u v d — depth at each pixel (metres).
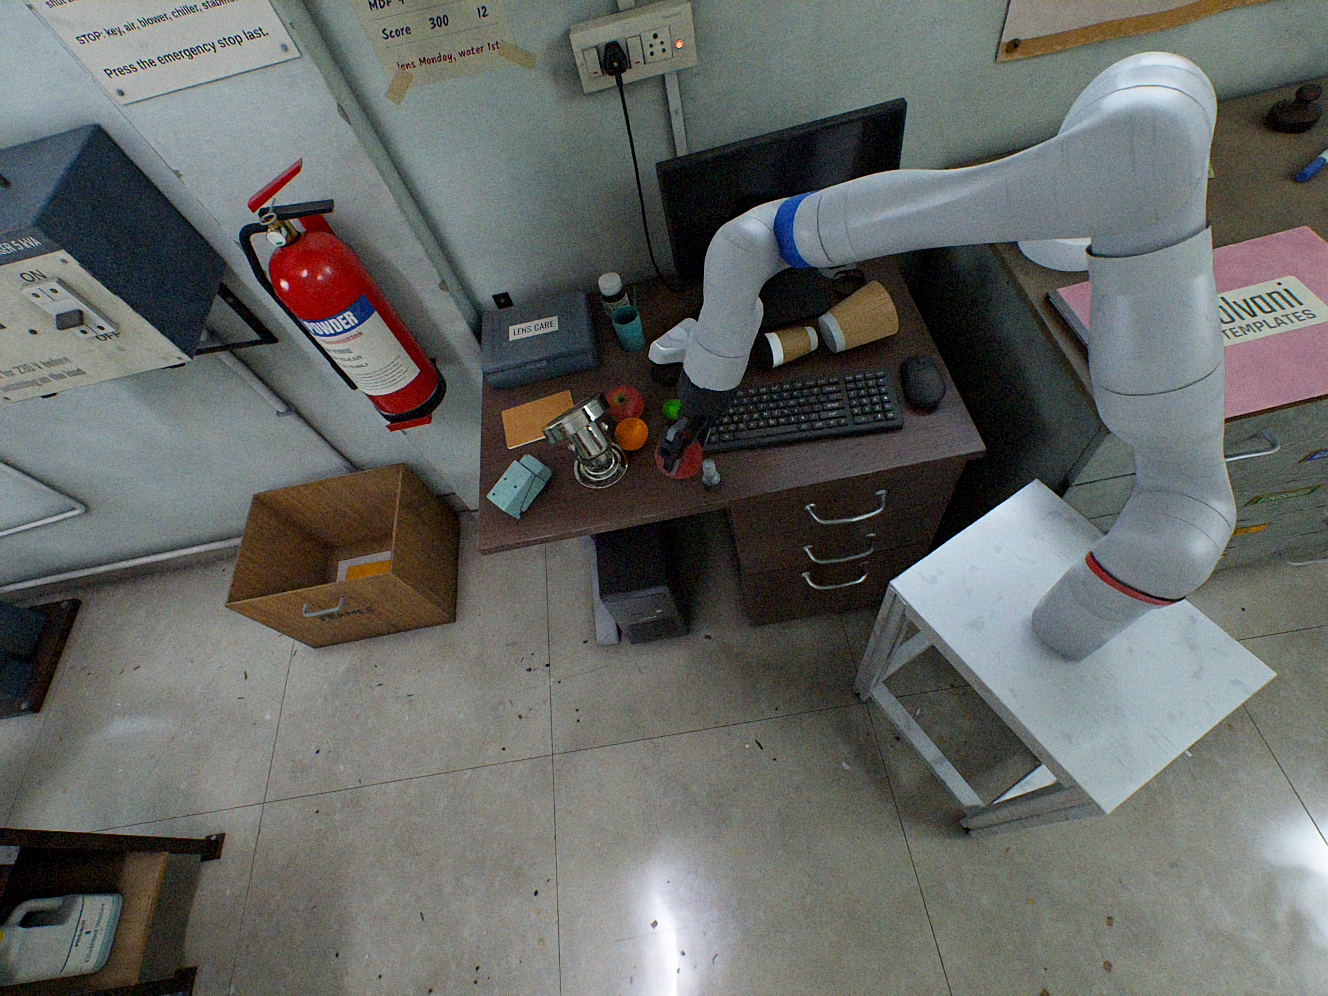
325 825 1.644
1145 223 0.435
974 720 1.505
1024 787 1.301
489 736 1.686
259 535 1.771
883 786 1.468
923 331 1.173
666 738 1.606
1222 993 1.198
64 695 1.984
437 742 1.703
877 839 1.418
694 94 1.081
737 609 1.745
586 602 1.834
